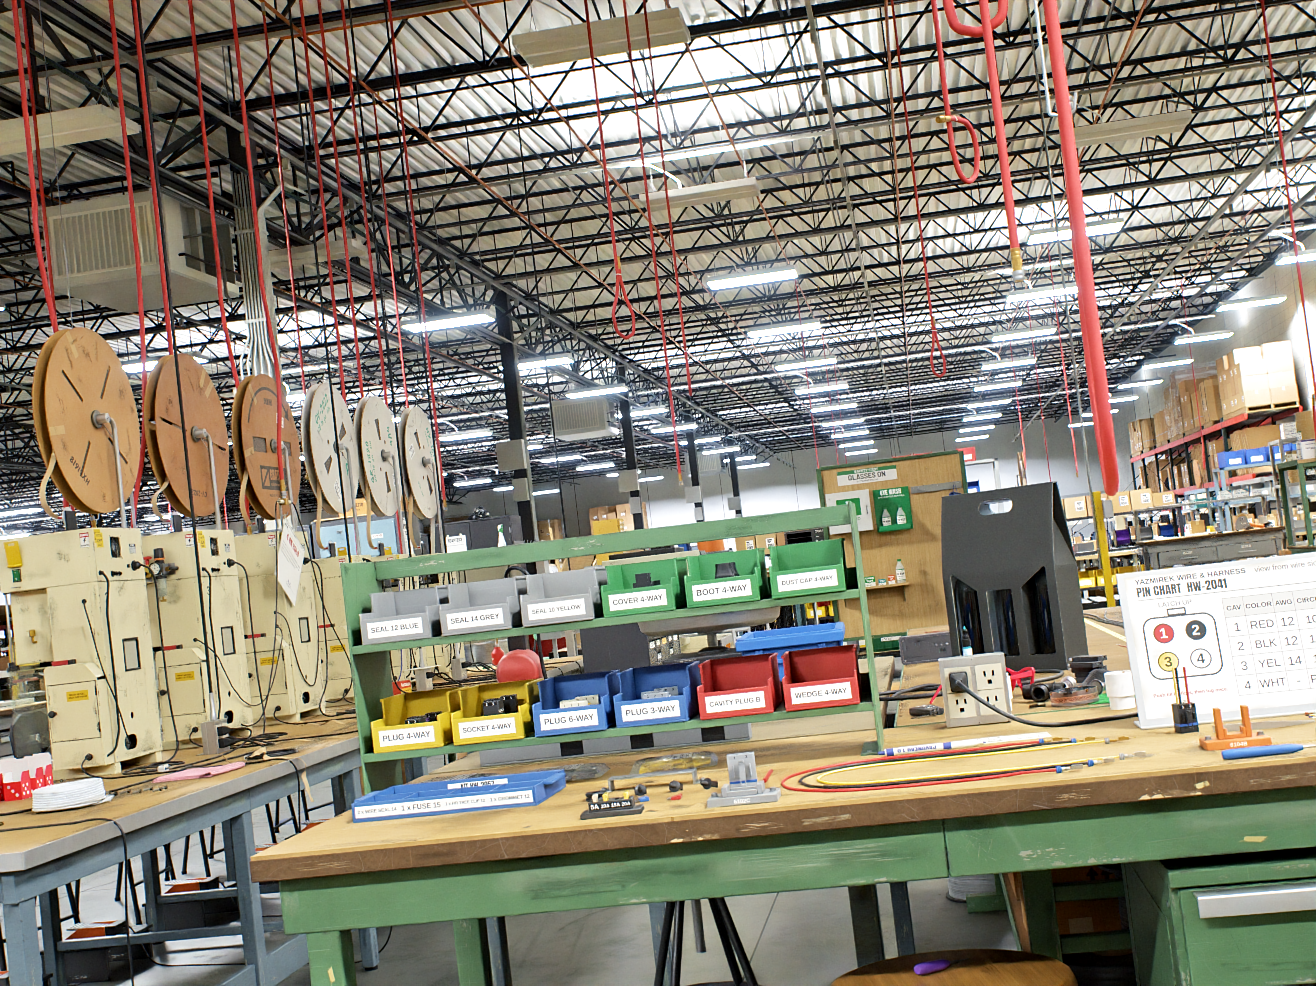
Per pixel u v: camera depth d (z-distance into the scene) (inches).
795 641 119.93
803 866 77.72
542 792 88.32
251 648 252.69
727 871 78.27
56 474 201.13
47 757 185.29
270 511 261.91
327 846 81.06
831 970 183.89
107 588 197.86
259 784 182.29
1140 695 89.84
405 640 95.72
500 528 551.88
